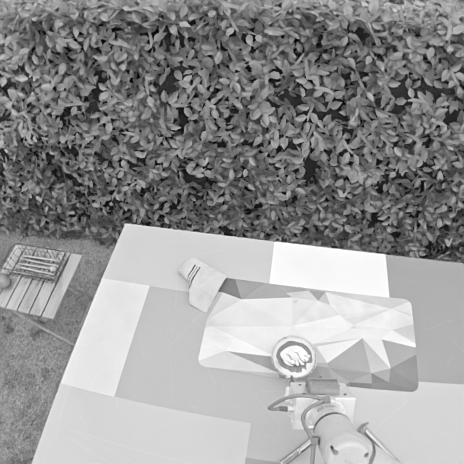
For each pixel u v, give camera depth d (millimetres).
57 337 1932
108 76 1432
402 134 1534
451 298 1091
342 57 1273
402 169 1573
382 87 1335
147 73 1462
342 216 1942
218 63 1409
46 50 1402
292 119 1544
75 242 2350
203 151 1677
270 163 1779
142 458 840
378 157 1538
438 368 953
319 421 556
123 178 1926
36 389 1744
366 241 2012
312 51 1339
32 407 1683
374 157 1618
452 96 1361
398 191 1749
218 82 1388
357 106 1451
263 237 2109
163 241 1271
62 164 1891
